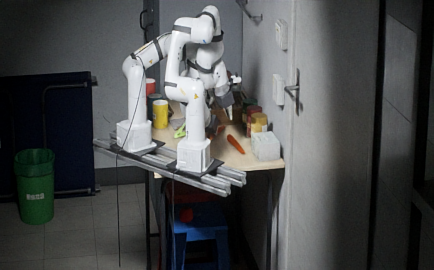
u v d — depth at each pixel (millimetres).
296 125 3487
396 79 2389
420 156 1546
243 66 4464
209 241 4489
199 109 3400
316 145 3216
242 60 4483
